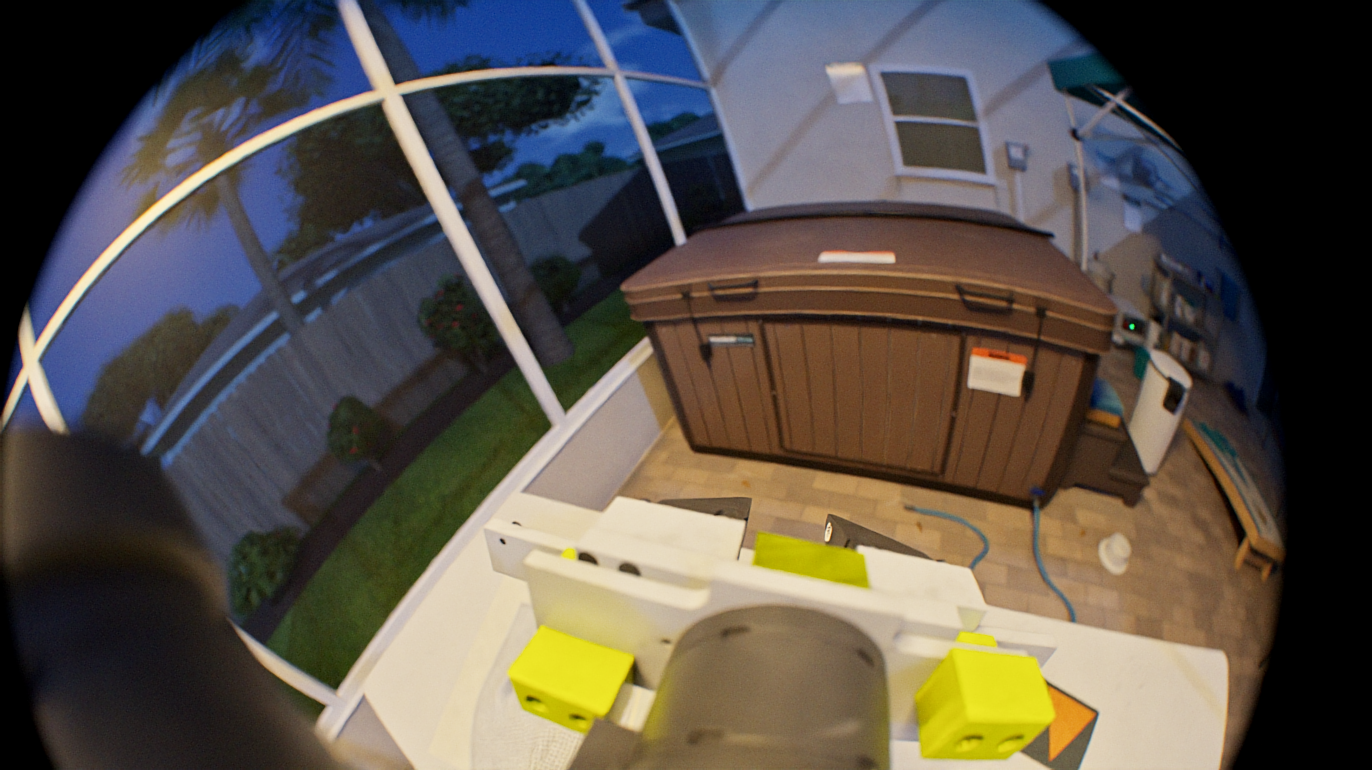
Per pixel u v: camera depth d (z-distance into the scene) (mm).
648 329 1627
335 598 2345
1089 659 299
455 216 1081
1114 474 850
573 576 98
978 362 939
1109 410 772
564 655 104
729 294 1274
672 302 1420
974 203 1764
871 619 74
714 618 85
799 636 71
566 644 108
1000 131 1101
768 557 88
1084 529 957
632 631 100
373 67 528
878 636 75
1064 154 803
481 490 2555
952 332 931
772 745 52
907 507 1398
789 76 1723
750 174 2677
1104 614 726
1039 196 1286
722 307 1329
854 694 60
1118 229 843
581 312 4885
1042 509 1119
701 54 1816
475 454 2993
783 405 1559
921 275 854
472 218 2687
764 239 1464
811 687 61
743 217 2085
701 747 56
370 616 2059
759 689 62
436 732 615
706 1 1287
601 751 69
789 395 1505
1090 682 277
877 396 1279
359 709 1089
